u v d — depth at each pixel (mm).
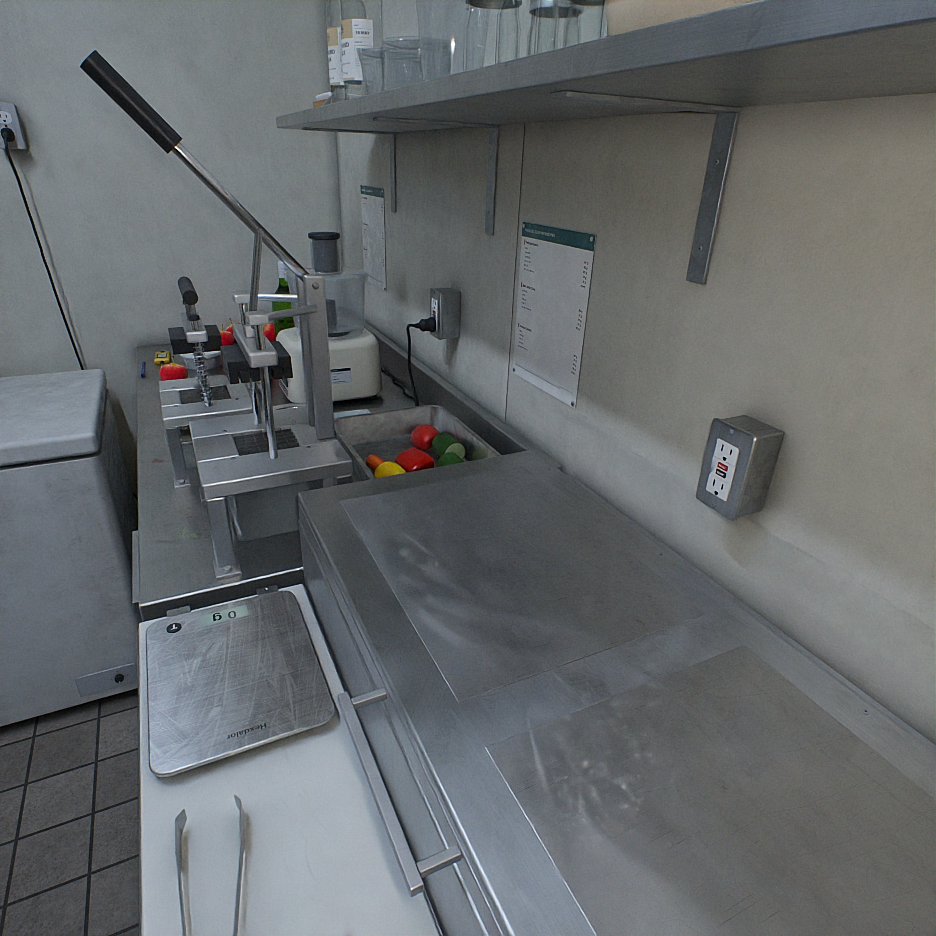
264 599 850
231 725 661
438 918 518
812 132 604
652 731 509
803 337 648
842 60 379
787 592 720
